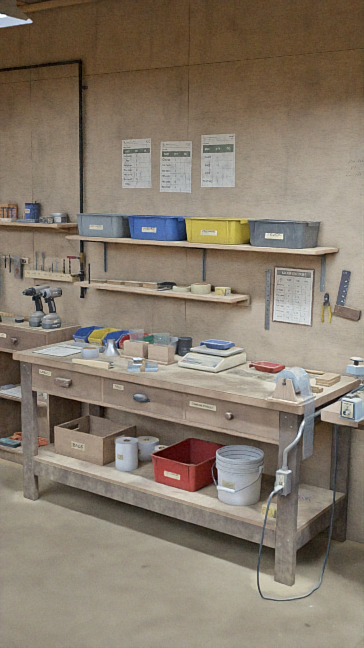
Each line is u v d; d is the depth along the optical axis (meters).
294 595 3.490
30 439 4.457
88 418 4.725
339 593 3.513
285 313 4.100
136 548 3.928
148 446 4.403
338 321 3.936
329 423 4.037
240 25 4.043
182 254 4.439
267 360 4.204
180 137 4.346
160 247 4.523
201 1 4.159
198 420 3.749
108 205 4.709
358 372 3.144
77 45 4.691
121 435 4.601
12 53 5.011
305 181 3.943
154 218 4.222
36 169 5.018
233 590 3.527
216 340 4.216
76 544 3.964
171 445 4.221
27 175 5.072
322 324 3.989
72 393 4.216
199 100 4.244
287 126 3.962
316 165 3.897
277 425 3.497
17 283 5.255
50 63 4.781
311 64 3.845
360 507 3.996
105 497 4.575
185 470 3.950
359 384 3.895
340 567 3.757
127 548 3.927
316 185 3.911
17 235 5.196
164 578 3.629
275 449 4.246
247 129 4.096
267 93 4.003
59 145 4.877
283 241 3.798
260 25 3.977
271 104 3.998
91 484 4.220
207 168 4.268
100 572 3.678
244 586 3.565
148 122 4.460
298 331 4.074
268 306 4.154
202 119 4.248
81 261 4.838
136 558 3.821
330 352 3.983
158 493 3.953
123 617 3.293
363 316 3.855
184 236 4.282
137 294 4.667
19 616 3.290
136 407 3.965
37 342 4.797
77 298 4.954
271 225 3.818
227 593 3.500
